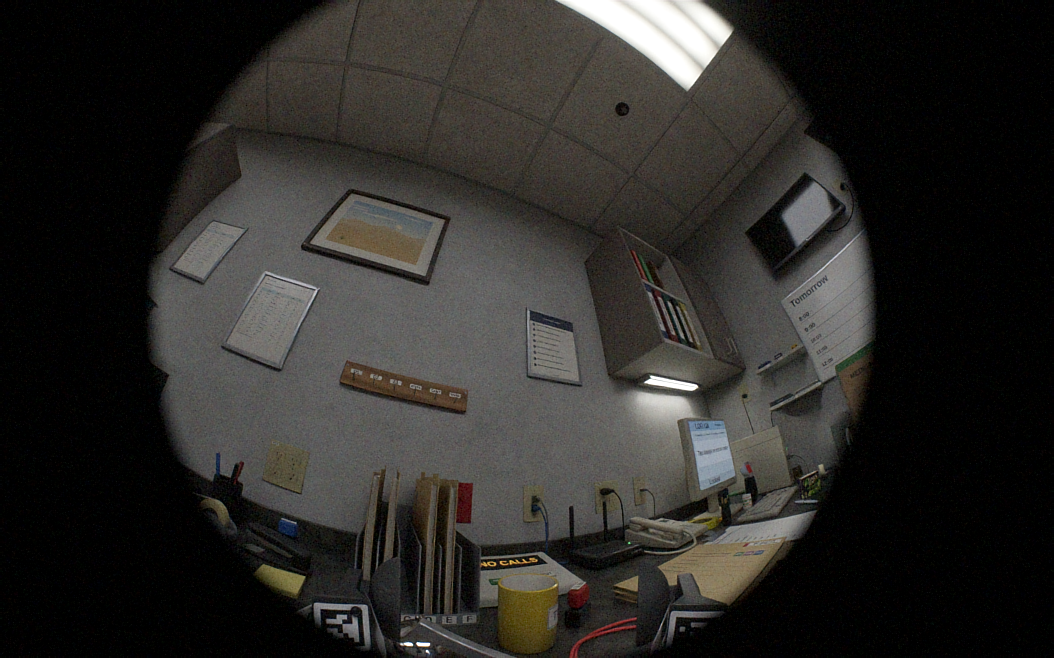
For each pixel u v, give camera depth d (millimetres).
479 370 840
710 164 1241
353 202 1005
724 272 1402
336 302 742
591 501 717
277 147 997
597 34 773
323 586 208
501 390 831
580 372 1002
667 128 1129
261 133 1003
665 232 1733
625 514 724
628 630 164
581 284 1362
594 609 240
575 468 769
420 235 1062
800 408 751
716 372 1111
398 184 1215
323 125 1094
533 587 243
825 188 659
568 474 748
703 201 1470
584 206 1628
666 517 745
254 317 571
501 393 825
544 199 1604
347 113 1069
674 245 1821
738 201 1322
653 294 1061
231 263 600
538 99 1093
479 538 540
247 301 575
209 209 622
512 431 765
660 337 855
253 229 705
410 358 761
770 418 896
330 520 417
